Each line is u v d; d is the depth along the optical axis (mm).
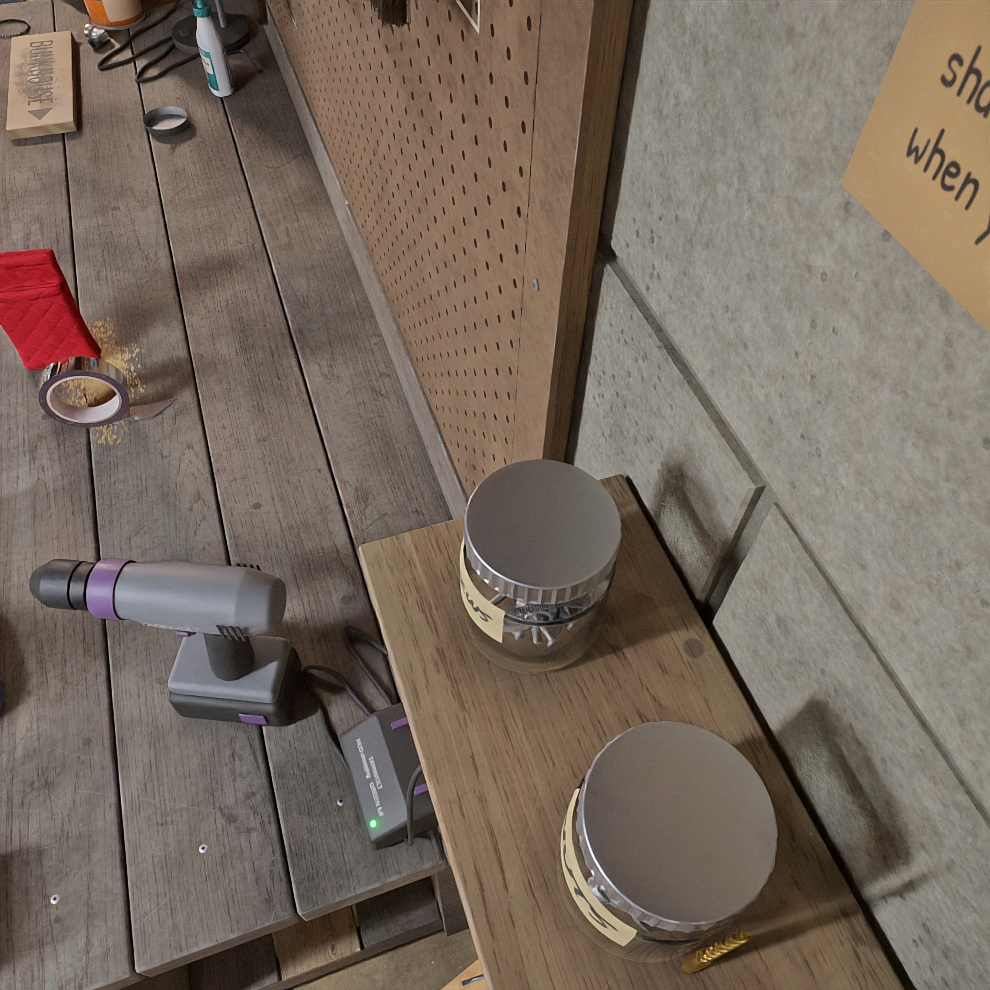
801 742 369
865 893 350
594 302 461
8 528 961
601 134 381
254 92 1537
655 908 266
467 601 381
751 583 375
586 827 280
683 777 291
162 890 741
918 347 241
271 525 974
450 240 634
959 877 287
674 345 398
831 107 249
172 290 1210
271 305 1197
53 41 1589
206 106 1504
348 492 1005
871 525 281
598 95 364
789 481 322
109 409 1049
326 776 804
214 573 671
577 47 341
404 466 1031
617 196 403
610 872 272
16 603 904
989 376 220
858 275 257
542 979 328
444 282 692
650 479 451
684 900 268
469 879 348
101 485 1001
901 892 324
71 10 1704
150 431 1052
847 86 241
